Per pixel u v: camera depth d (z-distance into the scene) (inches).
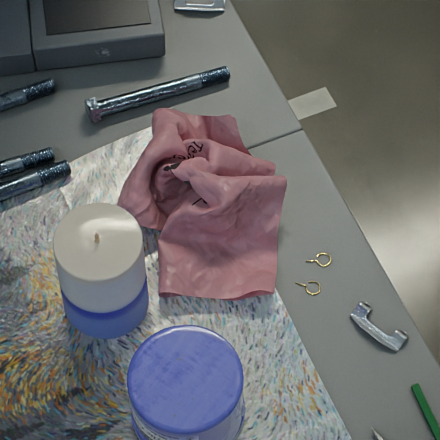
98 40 45.25
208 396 36.60
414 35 94.89
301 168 44.44
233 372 36.99
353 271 42.35
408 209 86.99
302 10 95.93
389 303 41.76
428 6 96.37
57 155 44.53
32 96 45.28
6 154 44.51
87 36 45.32
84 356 40.52
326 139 89.87
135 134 45.01
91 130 45.11
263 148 44.84
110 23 45.57
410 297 83.48
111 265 37.20
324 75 92.79
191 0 48.29
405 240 85.71
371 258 42.62
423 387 40.24
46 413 39.51
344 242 42.92
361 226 86.22
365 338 41.09
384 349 40.90
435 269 84.60
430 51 94.13
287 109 45.74
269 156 44.67
